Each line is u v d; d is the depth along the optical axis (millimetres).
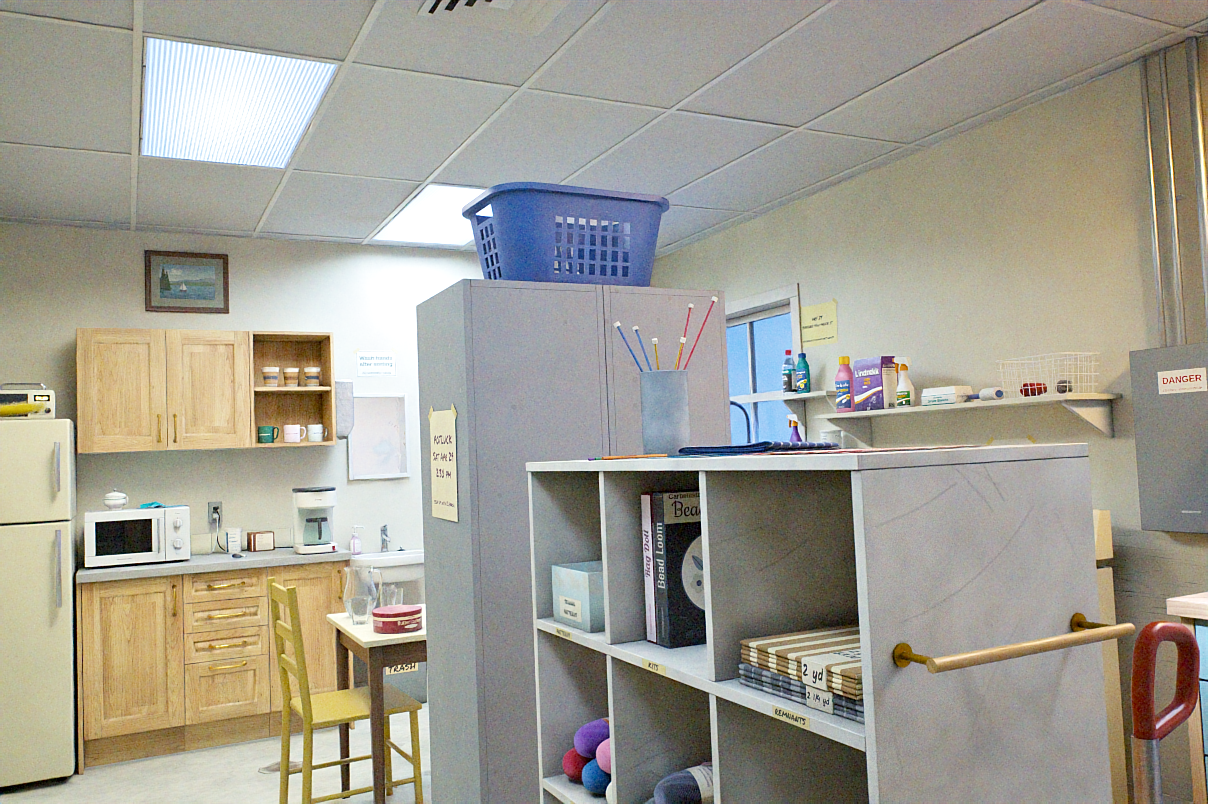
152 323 5113
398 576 5268
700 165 4369
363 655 3510
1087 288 3546
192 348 4902
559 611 1875
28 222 4863
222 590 4642
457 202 4806
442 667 2490
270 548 5149
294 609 3375
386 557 5222
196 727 4604
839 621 1454
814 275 4947
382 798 3350
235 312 5306
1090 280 3535
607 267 2556
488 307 2322
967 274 4050
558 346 2400
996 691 1142
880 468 1084
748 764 1363
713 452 1568
